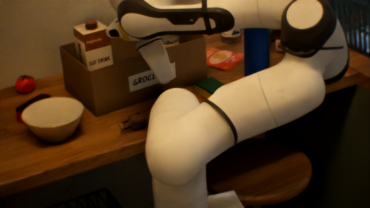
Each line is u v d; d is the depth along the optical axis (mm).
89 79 1780
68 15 2013
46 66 2044
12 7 1924
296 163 2033
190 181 1424
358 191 2119
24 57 2000
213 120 1317
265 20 1427
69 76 1908
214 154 1336
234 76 1982
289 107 1306
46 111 1781
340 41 1332
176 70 1899
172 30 1486
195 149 1295
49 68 2051
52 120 1783
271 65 2031
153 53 1639
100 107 1815
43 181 1623
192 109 1337
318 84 1305
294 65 1314
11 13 1929
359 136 2043
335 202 2250
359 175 2093
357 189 2121
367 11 1960
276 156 2074
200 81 1913
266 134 2540
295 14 1290
